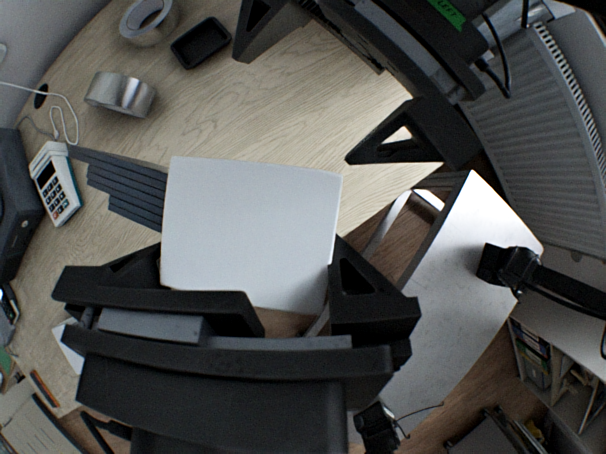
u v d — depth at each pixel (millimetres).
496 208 601
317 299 109
